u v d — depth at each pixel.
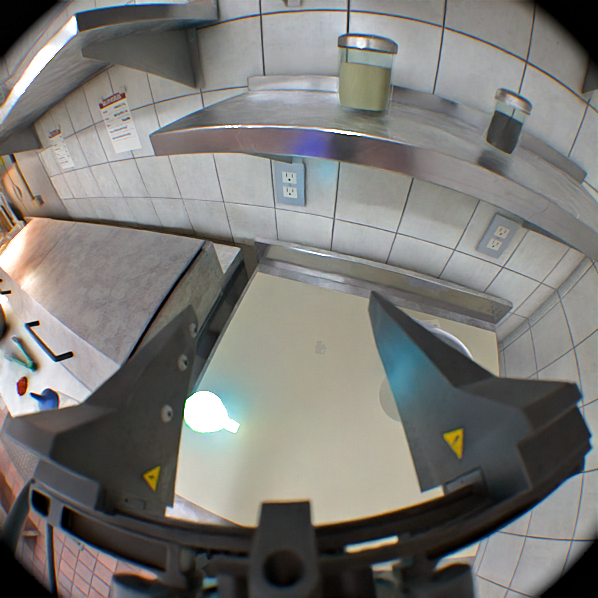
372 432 0.433
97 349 0.339
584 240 0.133
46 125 0.468
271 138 0.195
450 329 0.560
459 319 0.580
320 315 0.594
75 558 0.520
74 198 0.819
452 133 0.206
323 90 0.330
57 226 0.607
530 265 0.446
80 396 0.443
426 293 0.575
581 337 0.324
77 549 0.577
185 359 0.086
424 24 0.183
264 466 0.399
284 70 0.324
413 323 0.079
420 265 0.599
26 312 0.438
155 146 0.226
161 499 0.058
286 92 0.321
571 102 0.140
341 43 0.158
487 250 0.471
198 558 0.201
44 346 0.335
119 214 0.818
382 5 0.178
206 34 0.270
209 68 0.336
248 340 0.558
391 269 0.562
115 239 0.513
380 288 0.619
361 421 0.447
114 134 0.498
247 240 0.736
